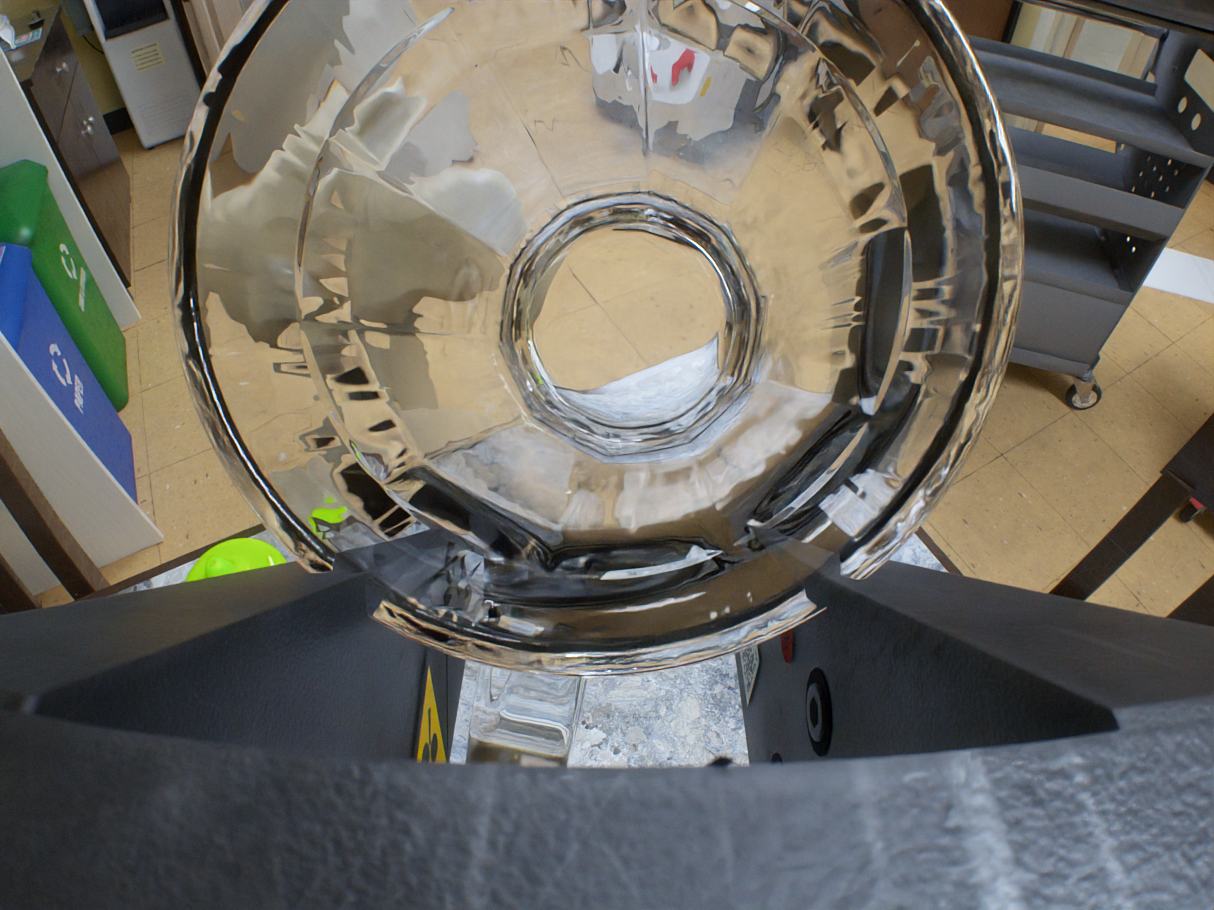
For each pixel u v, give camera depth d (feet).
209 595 0.169
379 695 0.225
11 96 4.306
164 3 7.257
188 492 4.973
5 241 3.975
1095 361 5.130
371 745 0.215
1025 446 5.198
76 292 4.897
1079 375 5.112
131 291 6.522
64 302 4.592
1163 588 4.370
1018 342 5.092
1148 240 4.223
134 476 5.020
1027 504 4.856
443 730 0.306
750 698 0.318
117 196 6.640
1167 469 1.409
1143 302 6.380
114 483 4.143
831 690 0.197
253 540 1.466
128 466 4.952
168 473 5.084
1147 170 4.347
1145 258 4.317
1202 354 5.911
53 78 5.219
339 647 0.193
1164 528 4.684
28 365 3.581
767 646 0.285
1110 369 5.750
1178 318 6.243
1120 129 3.621
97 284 5.755
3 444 1.656
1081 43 11.477
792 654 0.243
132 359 5.891
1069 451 5.163
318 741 0.175
